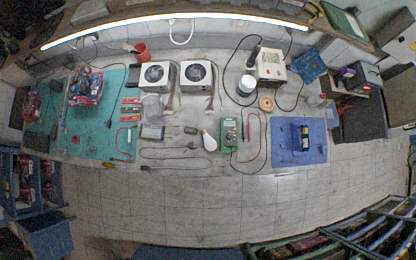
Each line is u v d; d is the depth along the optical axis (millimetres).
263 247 1333
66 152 793
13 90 1005
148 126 816
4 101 871
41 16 314
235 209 1544
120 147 813
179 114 852
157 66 836
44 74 912
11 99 987
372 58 734
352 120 1398
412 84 524
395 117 757
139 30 761
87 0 430
